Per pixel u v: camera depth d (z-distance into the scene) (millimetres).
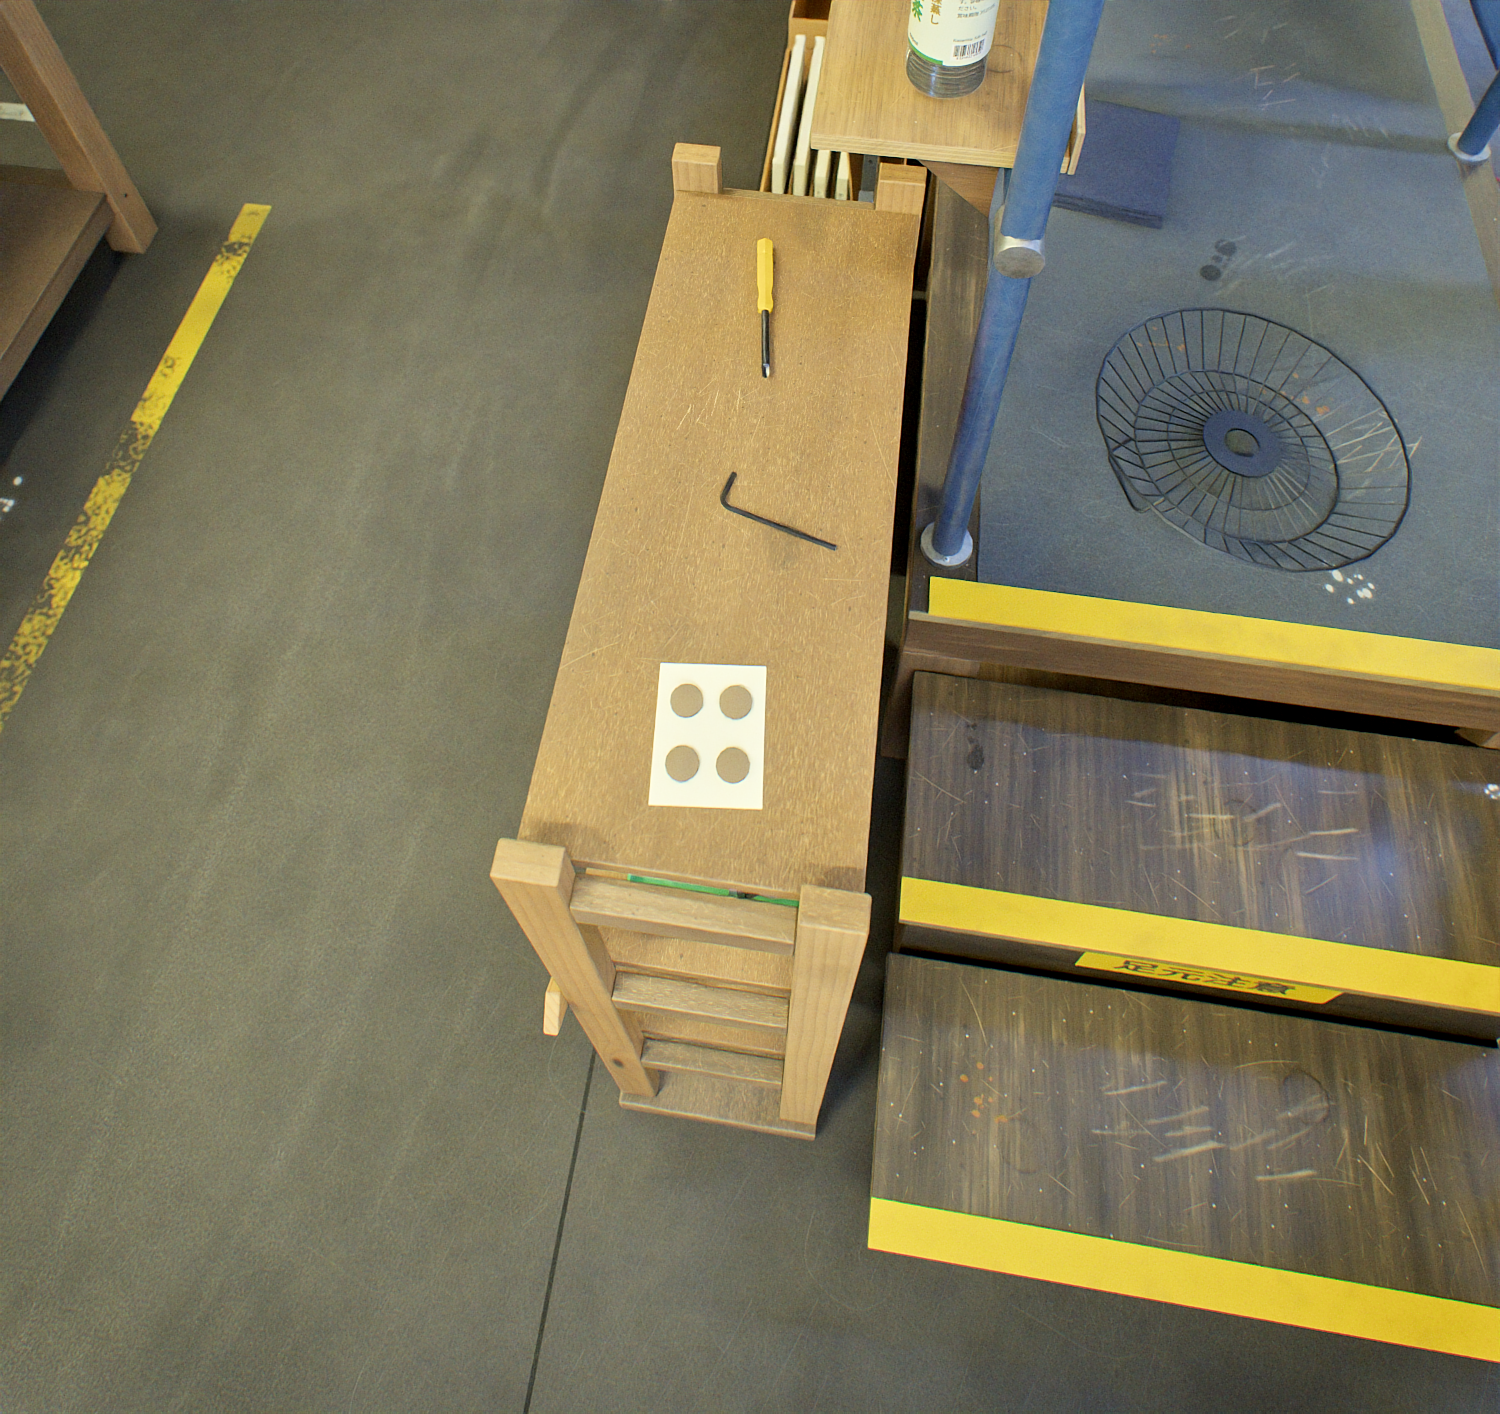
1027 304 1578
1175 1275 1213
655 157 2376
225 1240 1358
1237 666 1321
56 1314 1320
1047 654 1365
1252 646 1295
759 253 1047
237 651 1773
